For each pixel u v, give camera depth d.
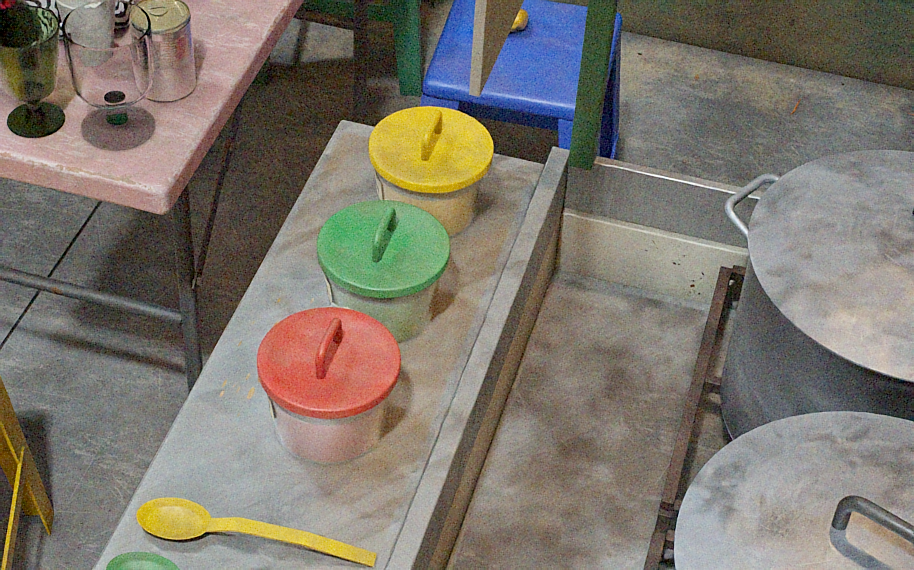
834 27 3.323
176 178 1.988
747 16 3.364
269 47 2.217
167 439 1.443
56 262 2.899
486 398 1.520
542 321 1.743
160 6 2.043
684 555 1.154
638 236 1.739
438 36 3.433
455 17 2.706
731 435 1.522
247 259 2.925
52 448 2.596
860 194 1.457
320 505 1.397
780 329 1.386
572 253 1.782
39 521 2.493
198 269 2.294
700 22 3.405
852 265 1.389
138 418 2.648
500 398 1.617
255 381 1.496
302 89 3.284
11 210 2.991
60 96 2.080
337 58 3.363
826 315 1.355
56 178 1.997
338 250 1.504
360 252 1.503
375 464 1.432
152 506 1.380
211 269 2.902
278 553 1.360
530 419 1.643
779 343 1.394
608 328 1.740
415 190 1.581
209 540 1.366
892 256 1.394
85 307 2.822
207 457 1.430
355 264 1.492
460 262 1.621
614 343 1.724
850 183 1.471
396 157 1.603
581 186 1.727
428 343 1.540
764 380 1.434
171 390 2.694
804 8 3.314
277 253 1.619
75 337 2.770
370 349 1.416
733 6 3.358
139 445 2.608
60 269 2.887
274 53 3.367
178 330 2.792
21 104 2.065
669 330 1.741
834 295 1.367
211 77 2.121
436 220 1.537
